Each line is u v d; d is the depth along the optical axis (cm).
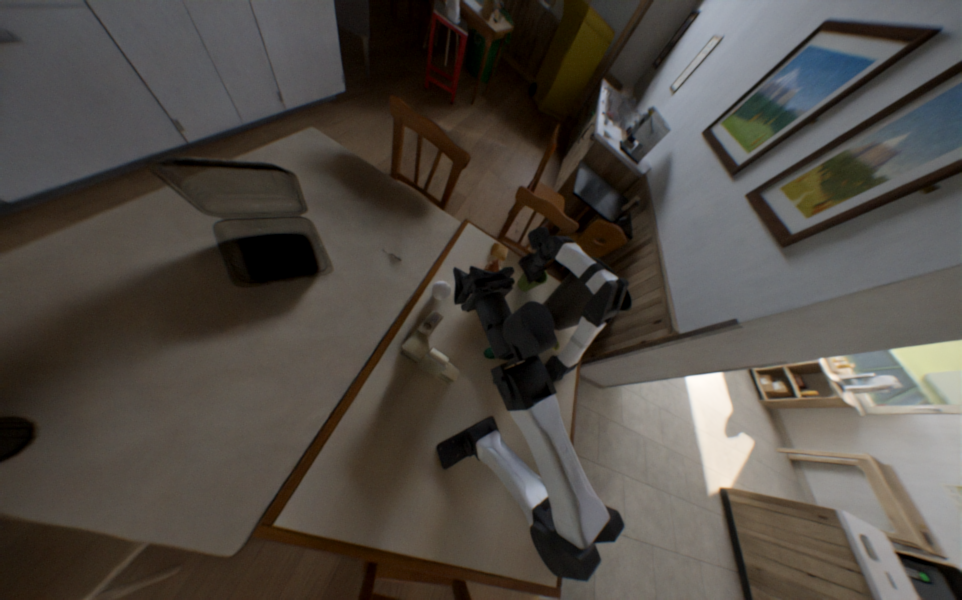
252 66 130.9
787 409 342.3
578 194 172.0
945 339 76.4
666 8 357.0
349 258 71.3
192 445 42.9
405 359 65.5
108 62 90.2
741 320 97.0
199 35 107.9
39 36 76.7
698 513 196.1
